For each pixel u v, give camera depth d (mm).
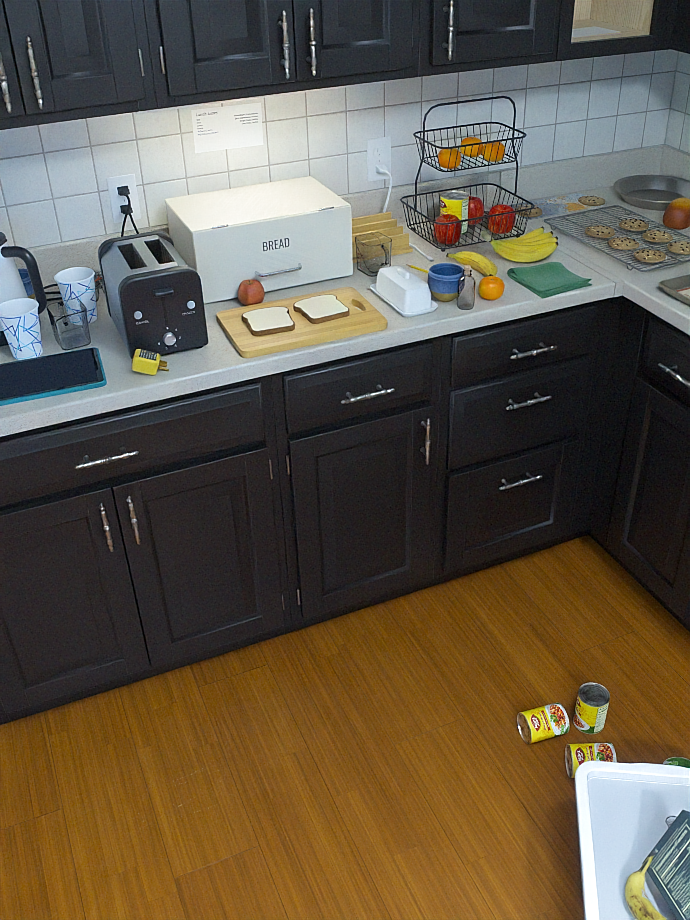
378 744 2177
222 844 1964
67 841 1977
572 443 2425
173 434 1909
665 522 2289
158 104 1854
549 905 1828
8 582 1935
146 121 2153
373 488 2220
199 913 1834
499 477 2378
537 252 2252
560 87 2558
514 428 2308
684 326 2026
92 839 1980
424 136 2265
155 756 2163
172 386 1835
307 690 2324
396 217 2542
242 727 2230
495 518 2458
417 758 2140
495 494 2409
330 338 1948
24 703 2122
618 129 2712
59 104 1759
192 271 1835
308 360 1935
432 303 2075
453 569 2493
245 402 1941
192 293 1858
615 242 2327
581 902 1831
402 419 2142
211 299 2113
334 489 2171
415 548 2388
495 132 2551
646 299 2124
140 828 2001
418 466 2241
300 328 1969
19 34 1668
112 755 2168
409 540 2365
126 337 1862
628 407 2345
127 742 2199
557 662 2380
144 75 1807
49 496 1888
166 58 1796
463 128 2503
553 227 2497
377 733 2205
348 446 2118
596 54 2205
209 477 2004
